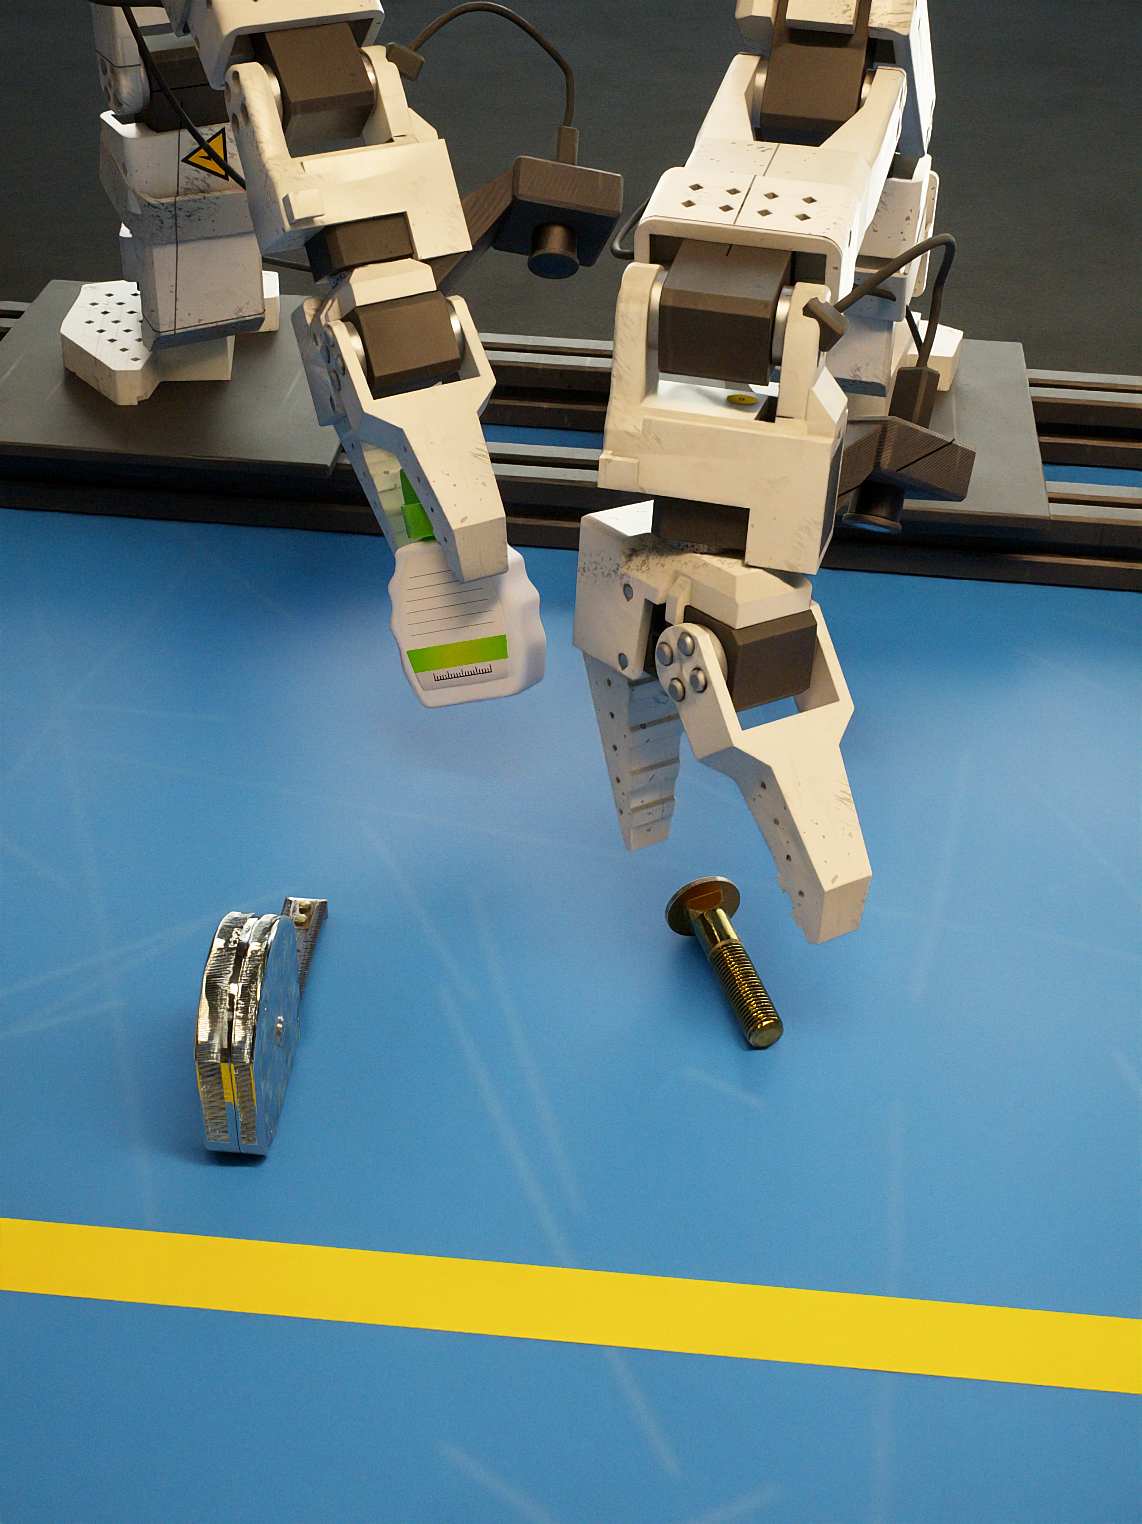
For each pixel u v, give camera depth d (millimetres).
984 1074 568
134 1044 570
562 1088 560
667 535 541
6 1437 465
